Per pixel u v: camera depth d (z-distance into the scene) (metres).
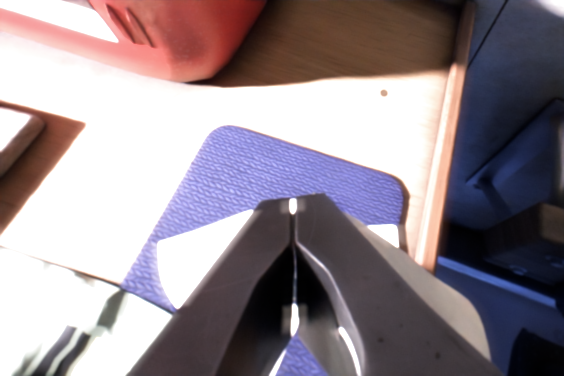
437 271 1.015
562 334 0.962
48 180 0.283
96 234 0.265
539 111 0.538
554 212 0.422
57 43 0.319
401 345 0.070
